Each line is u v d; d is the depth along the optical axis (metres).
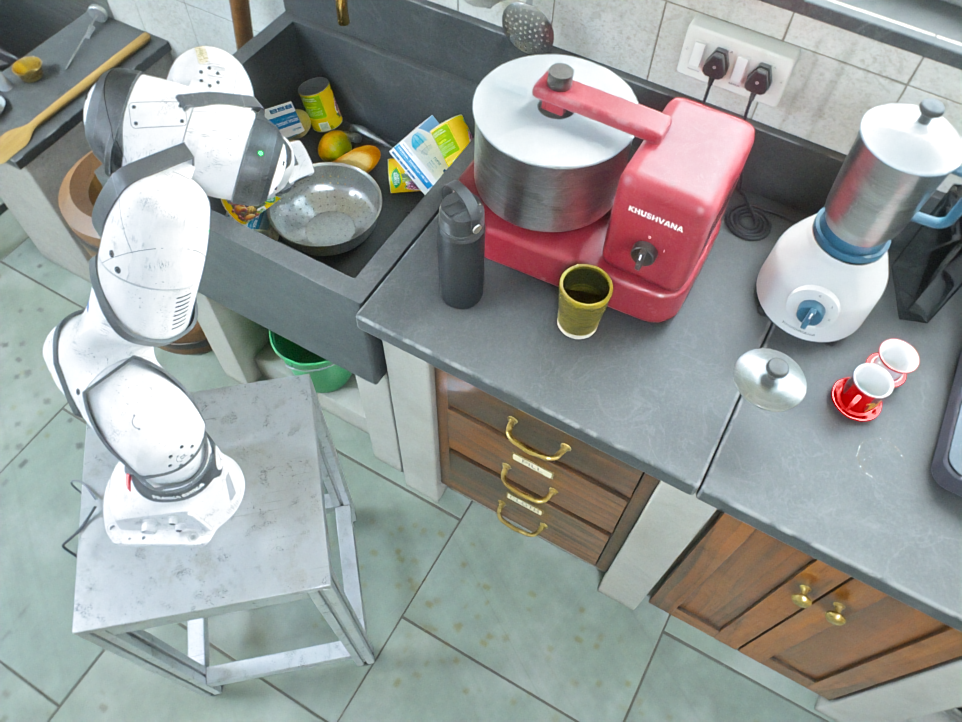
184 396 0.914
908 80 1.138
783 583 1.309
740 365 1.085
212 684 1.587
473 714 1.685
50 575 1.823
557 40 1.408
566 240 1.226
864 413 1.168
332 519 1.918
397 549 1.881
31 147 1.809
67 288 2.279
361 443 2.031
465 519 1.926
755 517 1.086
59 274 2.307
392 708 1.688
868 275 1.128
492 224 1.240
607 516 1.492
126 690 1.692
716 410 1.173
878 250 1.111
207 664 1.615
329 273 1.296
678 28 1.267
